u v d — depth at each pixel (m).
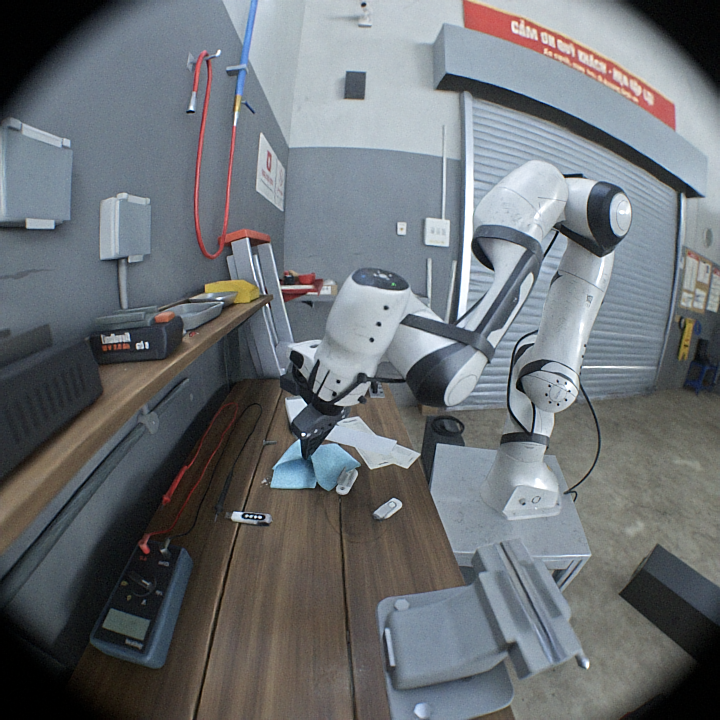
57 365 0.147
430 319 0.386
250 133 0.944
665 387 2.959
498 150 1.868
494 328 0.357
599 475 1.581
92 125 0.228
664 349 2.613
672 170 1.665
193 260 0.682
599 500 1.365
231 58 0.572
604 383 2.654
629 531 1.087
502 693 0.165
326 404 0.411
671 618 0.534
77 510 0.246
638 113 1.467
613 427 2.151
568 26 1.365
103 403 0.199
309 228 2.014
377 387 0.883
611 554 0.988
